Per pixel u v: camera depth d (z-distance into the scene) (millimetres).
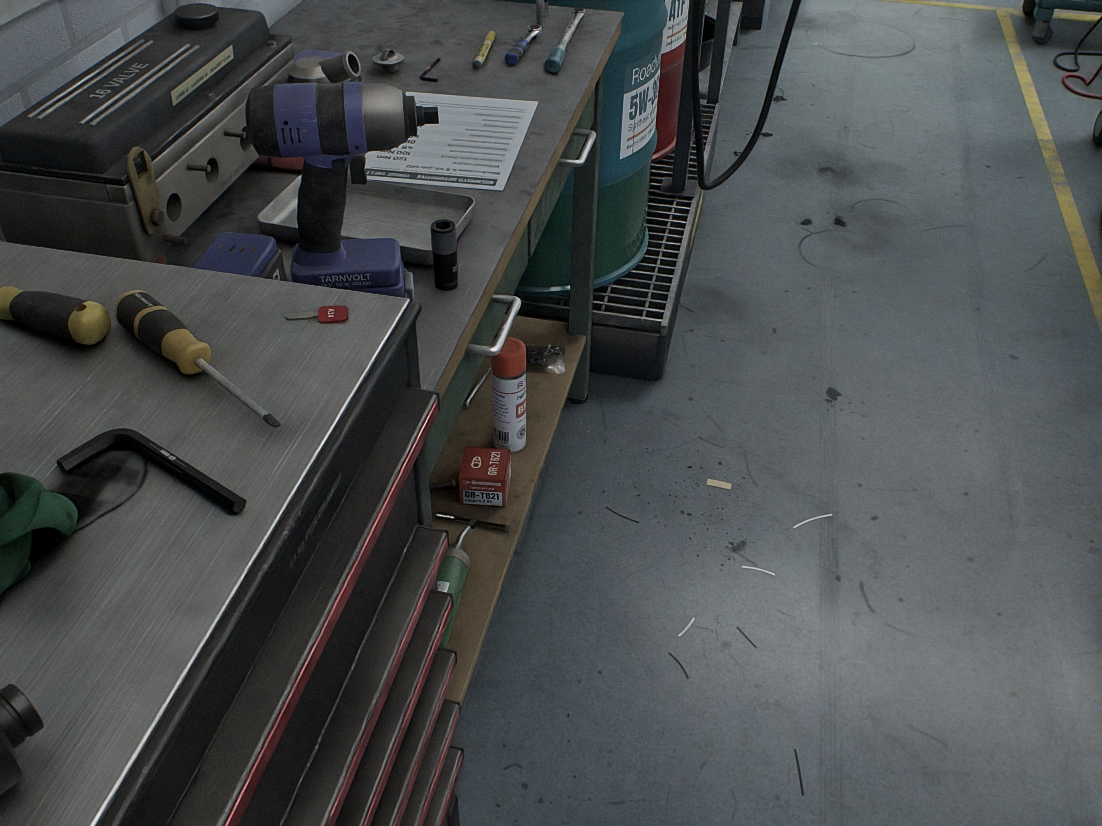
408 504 961
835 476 2283
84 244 1112
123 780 534
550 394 2170
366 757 914
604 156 2332
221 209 1333
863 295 2850
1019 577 2063
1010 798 1692
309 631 693
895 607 1998
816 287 2877
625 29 2180
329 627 707
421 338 1120
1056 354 2650
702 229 3117
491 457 1911
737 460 2318
